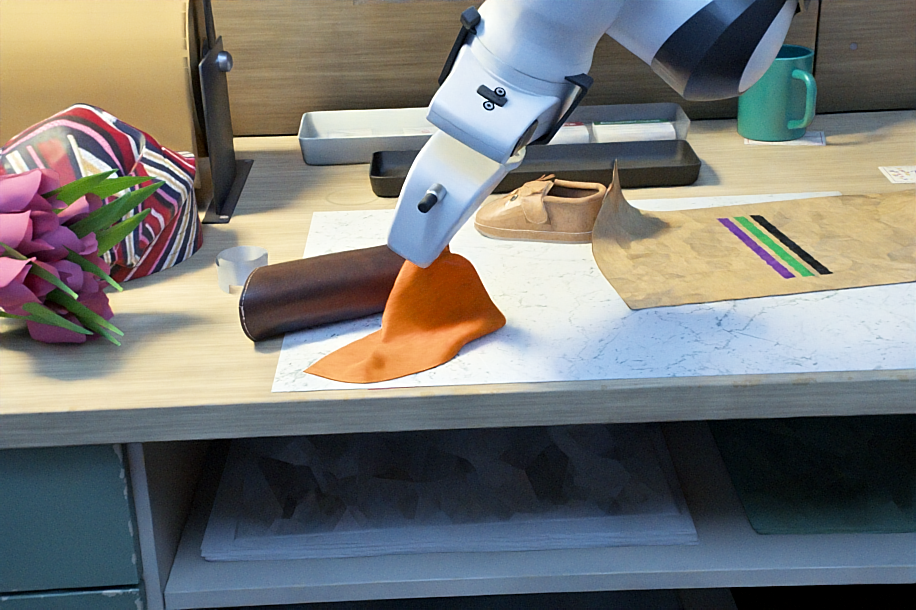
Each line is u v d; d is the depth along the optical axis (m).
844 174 1.440
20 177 1.055
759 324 1.082
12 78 1.337
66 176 1.183
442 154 0.935
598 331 1.079
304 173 1.510
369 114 1.625
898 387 0.993
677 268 1.198
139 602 1.073
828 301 1.121
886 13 1.625
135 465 1.048
